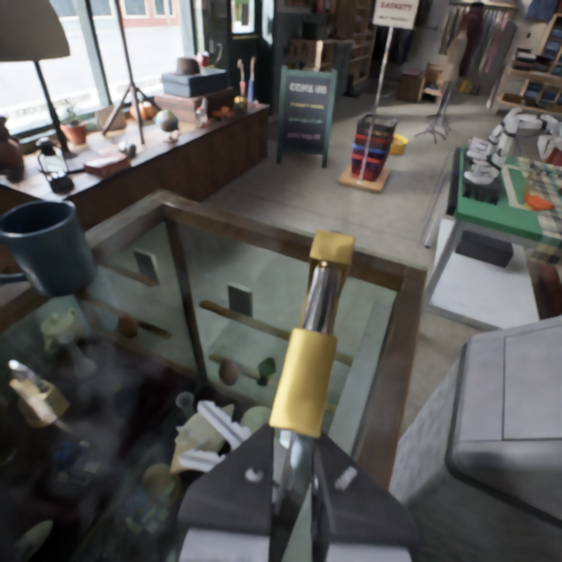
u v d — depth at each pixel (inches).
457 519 26.76
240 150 111.08
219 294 69.52
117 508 29.29
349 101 222.66
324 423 49.66
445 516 27.41
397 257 84.37
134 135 85.61
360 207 103.86
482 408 24.22
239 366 32.75
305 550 9.22
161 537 27.92
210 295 69.10
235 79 153.10
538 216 47.66
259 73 167.24
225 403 38.23
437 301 59.16
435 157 146.50
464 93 291.58
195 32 113.27
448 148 158.52
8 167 63.79
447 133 175.88
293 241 21.08
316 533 4.13
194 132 90.10
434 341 63.61
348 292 72.82
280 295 70.59
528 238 44.59
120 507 29.37
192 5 107.87
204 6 109.03
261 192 107.05
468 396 25.96
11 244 13.13
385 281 19.85
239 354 58.27
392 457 11.28
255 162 123.92
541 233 43.79
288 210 99.10
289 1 157.36
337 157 136.65
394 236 92.06
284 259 80.38
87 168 65.58
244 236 22.42
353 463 4.79
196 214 23.05
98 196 65.37
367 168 112.00
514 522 23.14
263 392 52.95
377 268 19.58
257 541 3.36
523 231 44.35
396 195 112.60
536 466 18.96
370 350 15.02
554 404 20.77
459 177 57.50
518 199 51.85
